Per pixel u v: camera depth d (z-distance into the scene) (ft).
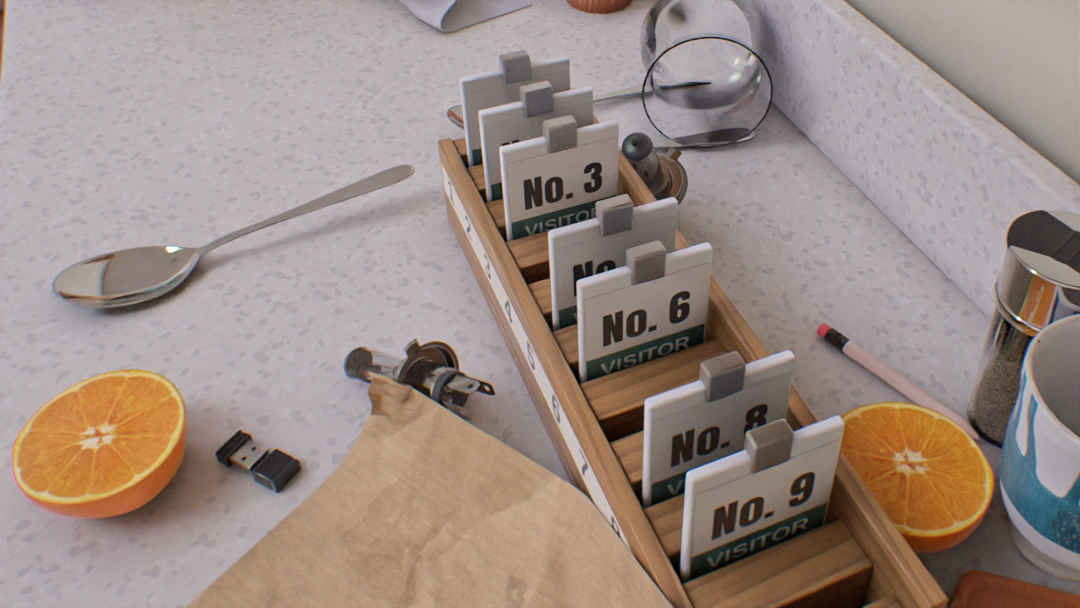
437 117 2.324
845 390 1.710
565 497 1.468
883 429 1.522
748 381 1.265
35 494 1.411
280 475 1.532
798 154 2.234
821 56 2.140
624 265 1.547
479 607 1.394
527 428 1.637
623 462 1.361
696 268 1.447
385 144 2.238
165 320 1.812
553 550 1.440
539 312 1.568
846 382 1.723
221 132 2.263
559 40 2.607
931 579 1.175
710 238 2.008
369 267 1.927
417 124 2.301
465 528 1.482
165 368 1.725
